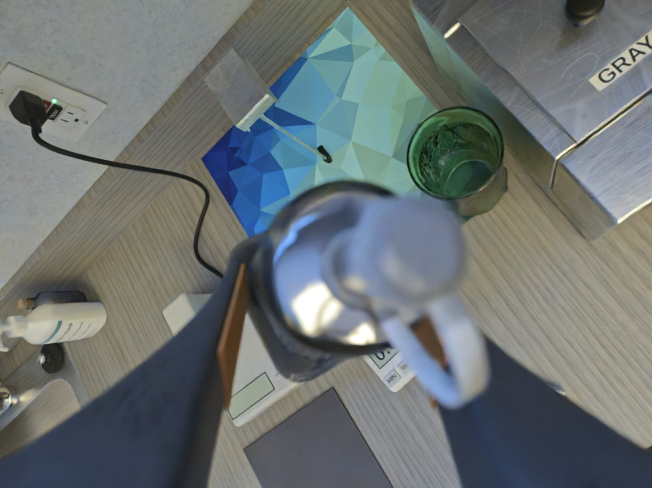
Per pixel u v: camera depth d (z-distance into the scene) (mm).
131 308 732
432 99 540
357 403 558
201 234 679
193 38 537
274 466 599
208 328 101
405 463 529
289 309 76
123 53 503
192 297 551
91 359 765
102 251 759
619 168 313
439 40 386
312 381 586
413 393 529
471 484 85
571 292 466
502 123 405
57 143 554
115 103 552
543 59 330
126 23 477
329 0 580
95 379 758
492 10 348
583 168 322
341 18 598
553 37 328
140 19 481
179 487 71
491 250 502
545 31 331
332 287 71
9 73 447
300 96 618
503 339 491
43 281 737
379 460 542
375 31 577
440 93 536
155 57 530
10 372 858
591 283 459
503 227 498
